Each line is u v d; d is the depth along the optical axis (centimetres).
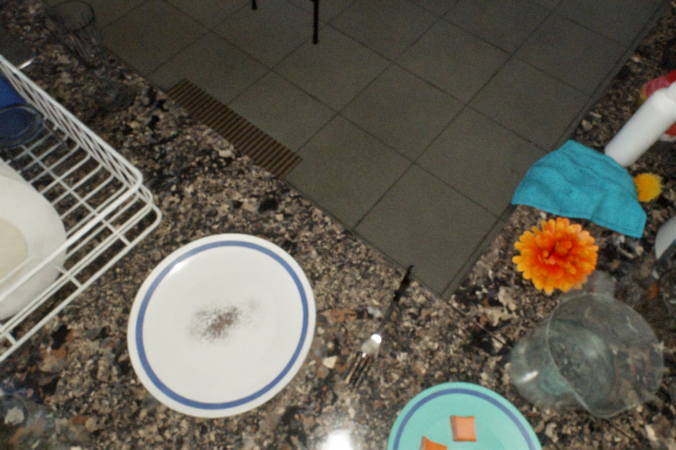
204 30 219.4
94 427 56.9
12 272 55.9
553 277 62.3
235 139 188.8
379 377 60.0
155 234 69.3
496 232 170.7
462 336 62.6
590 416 58.0
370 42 216.6
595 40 218.6
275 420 57.5
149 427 57.0
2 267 56.6
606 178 71.5
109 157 64.6
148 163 75.3
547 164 76.0
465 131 192.6
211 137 77.9
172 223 70.2
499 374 60.3
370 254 68.1
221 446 56.1
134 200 69.3
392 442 54.9
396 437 55.3
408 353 61.5
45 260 53.8
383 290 65.5
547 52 214.6
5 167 59.9
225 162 75.5
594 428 57.4
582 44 217.3
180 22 221.8
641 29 222.5
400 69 208.7
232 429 57.0
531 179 75.6
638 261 68.0
